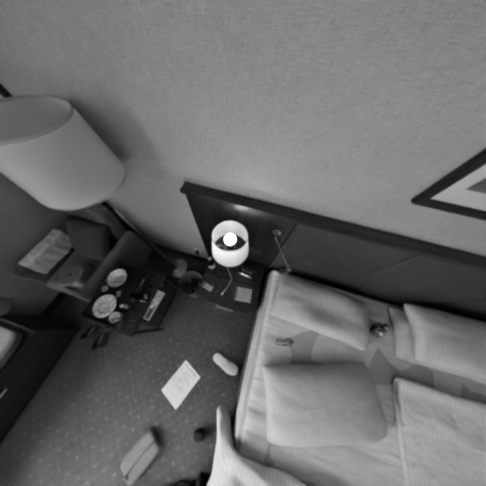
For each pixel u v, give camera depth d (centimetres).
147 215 131.4
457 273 75.6
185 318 165.6
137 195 108.3
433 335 93.9
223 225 85.5
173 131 60.2
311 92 40.3
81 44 45.2
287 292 115.2
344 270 105.2
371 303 125.5
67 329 139.6
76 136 52.9
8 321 118.0
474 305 96.6
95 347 145.3
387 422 93.3
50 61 51.3
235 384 142.4
